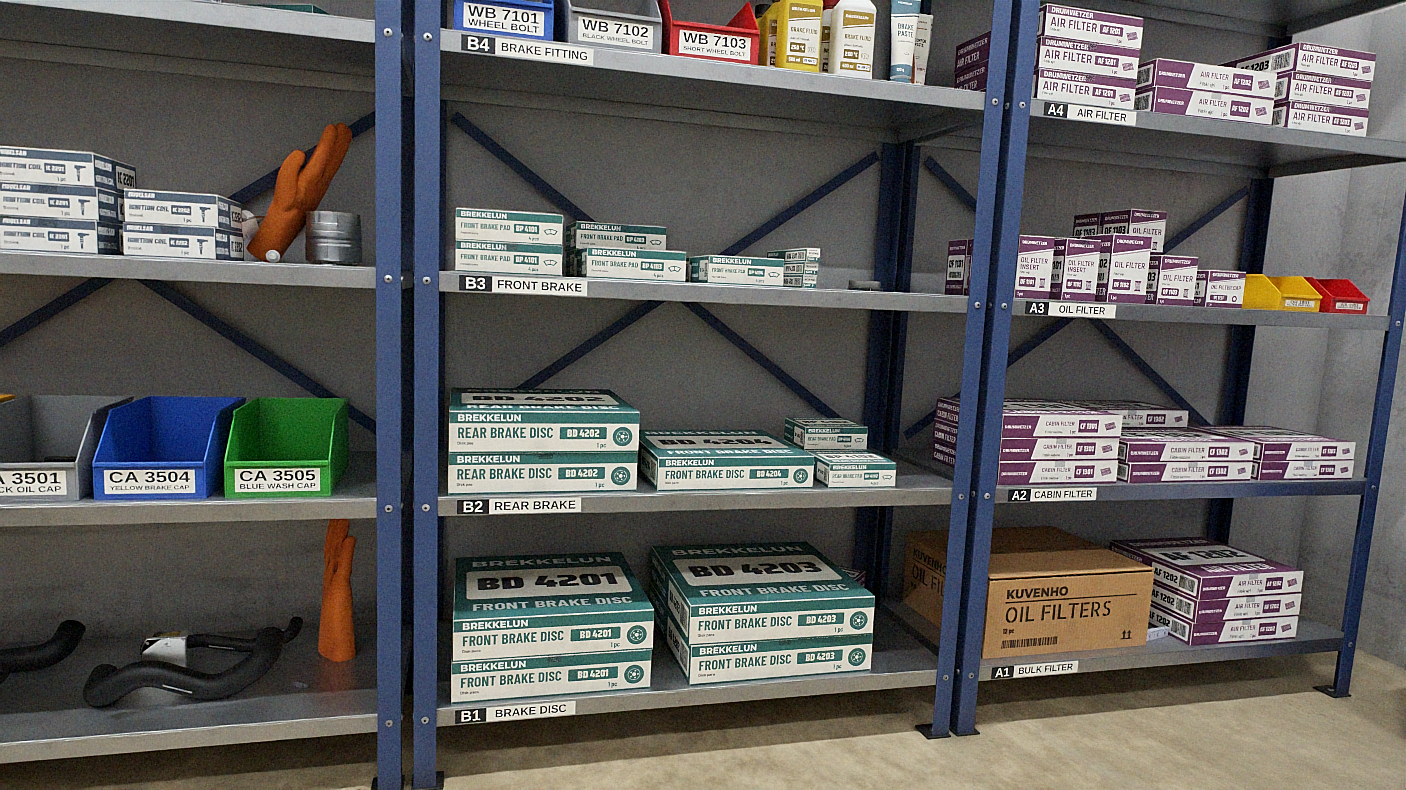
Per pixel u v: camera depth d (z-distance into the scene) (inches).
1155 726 70.76
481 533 72.30
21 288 61.54
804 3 58.37
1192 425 81.11
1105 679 79.24
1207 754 66.67
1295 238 89.80
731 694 62.41
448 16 66.27
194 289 64.36
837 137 74.44
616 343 73.04
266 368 66.35
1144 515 89.67
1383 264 87.18
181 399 59.45
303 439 61.80
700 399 75.62
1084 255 65.64
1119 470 70.33
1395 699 77.84
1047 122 69.83
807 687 63.93
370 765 59.99
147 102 61.97
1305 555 94.97
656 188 72.13
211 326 64.24
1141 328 86.42
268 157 64.43
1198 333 88.29
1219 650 73.68
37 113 60.37
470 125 66.91
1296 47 68.23
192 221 50.05
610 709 60.17
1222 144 75.67
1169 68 65.44
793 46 58.60
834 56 60.13
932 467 72.29
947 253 79.81
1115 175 83.26
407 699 69.55
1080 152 80.67
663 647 68.37
